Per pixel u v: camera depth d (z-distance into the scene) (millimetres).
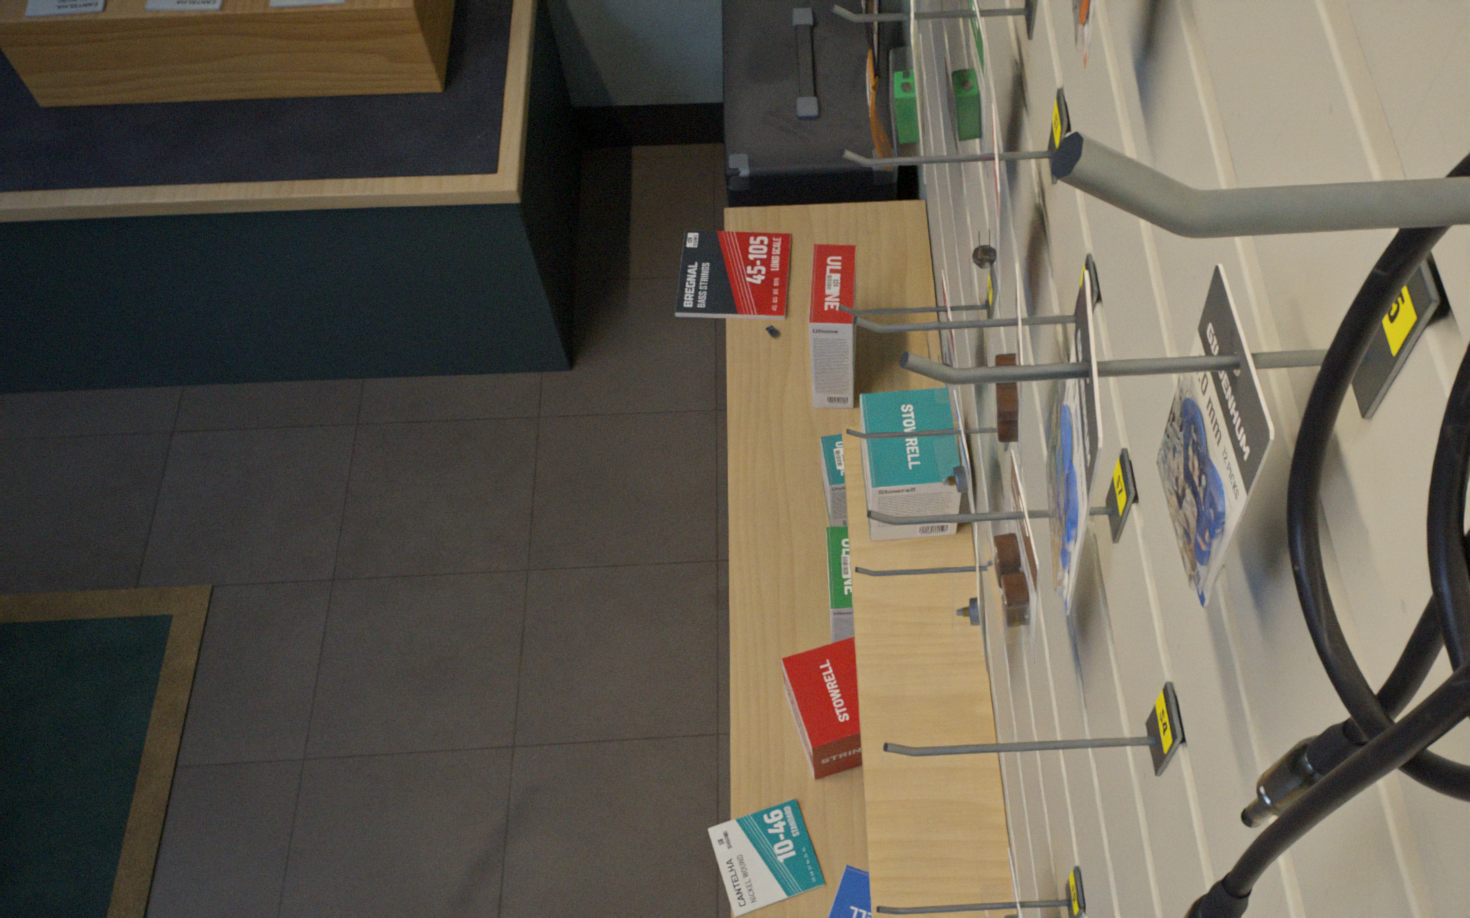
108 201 1935
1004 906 899
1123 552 696
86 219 1974
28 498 2216
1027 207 947
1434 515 234
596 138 2593
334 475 2239
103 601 2117
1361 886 408
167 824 1944
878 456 1296
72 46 1929
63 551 2167
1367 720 256
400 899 1890
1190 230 135
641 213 2530
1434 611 252
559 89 2401
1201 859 583
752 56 2102
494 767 1985
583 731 2012
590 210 2533
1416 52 345
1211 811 562
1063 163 129
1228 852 541
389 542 2175
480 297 2167
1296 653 451
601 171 2582
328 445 2268
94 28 1905
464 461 2253
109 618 2103
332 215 1994
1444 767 228
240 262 2070
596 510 2205
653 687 2048
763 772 1540
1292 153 434
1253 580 491
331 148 1982
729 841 1494
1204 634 557
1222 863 551
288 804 1958
